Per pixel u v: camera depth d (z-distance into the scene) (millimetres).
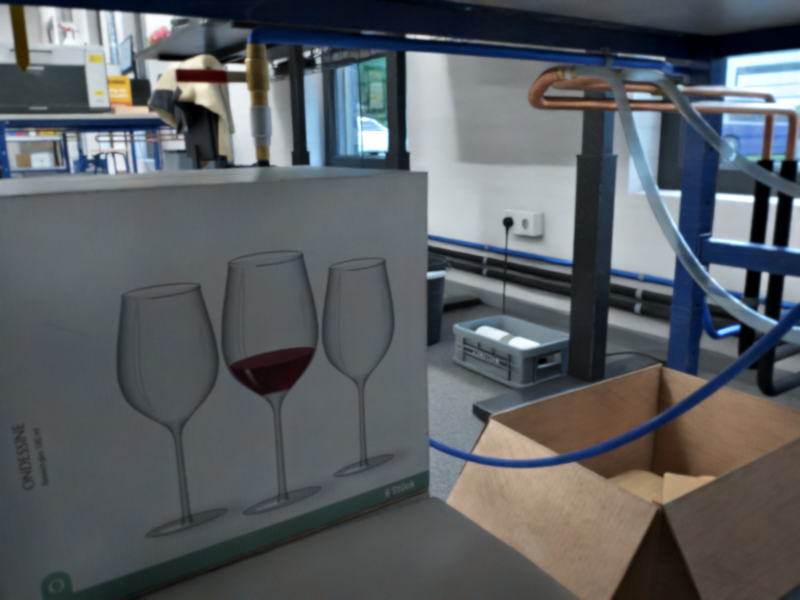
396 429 480
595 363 1661
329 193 413
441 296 2094
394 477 487
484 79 2437
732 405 1059
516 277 2389
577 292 1658
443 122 2679
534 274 2307
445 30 891
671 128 1974
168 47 3236
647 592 755
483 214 2554
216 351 391
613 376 1714
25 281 327
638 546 720
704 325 1356
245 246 389
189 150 3109
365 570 411
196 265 374
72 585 369
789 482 828
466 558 422
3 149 3938
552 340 1835
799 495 827
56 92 4060
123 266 352
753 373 1719
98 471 365
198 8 712
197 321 381
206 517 407
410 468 494
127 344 361
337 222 420
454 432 1485
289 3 766
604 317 1646
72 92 4109
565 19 976
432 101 2719
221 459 406
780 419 994
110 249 347
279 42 740
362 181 425
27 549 351
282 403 422
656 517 730
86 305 346
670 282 1861
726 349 1785
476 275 2645
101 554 375
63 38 9363
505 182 2424
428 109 2750
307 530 452
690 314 1279
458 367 1907
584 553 758
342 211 421
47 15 12129
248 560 422
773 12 941
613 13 947
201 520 406
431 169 2794
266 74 729
